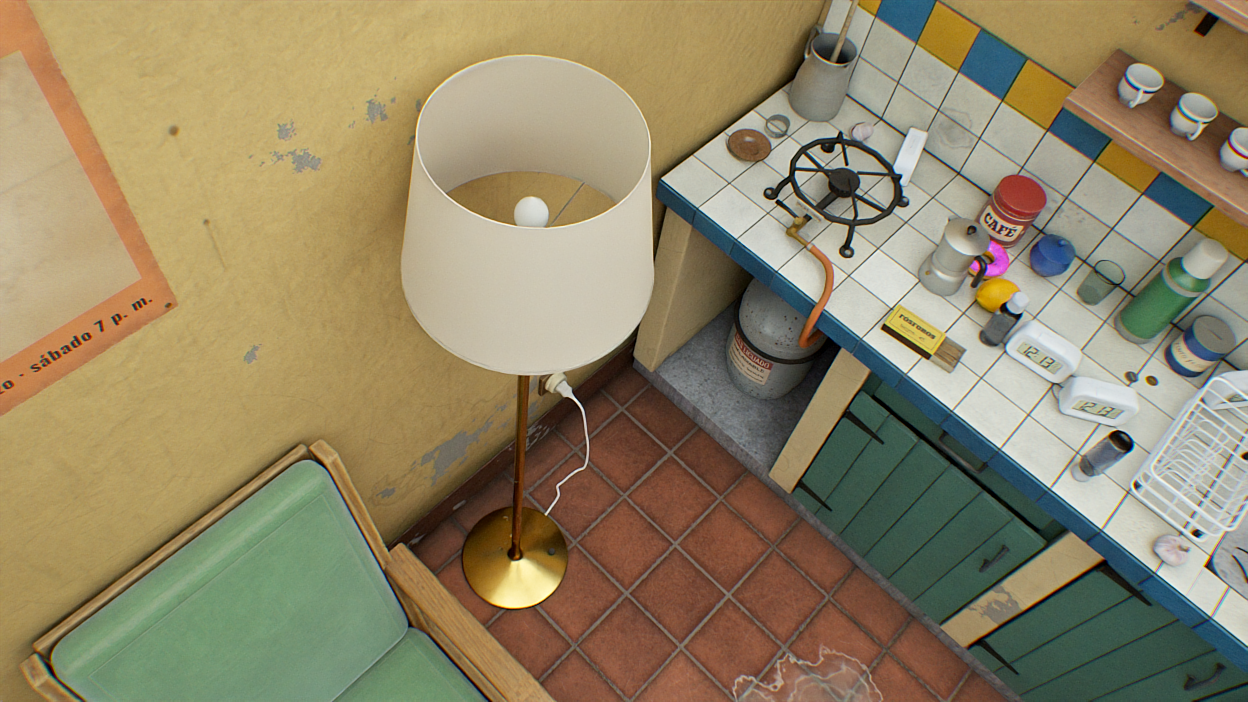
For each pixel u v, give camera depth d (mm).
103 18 932
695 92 2052
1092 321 2073
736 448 2790
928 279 2049
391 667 2056
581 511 2696
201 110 1094
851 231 2069
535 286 1245
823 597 2638
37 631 1532
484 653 1867
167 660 1594
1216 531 1835
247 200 1246
